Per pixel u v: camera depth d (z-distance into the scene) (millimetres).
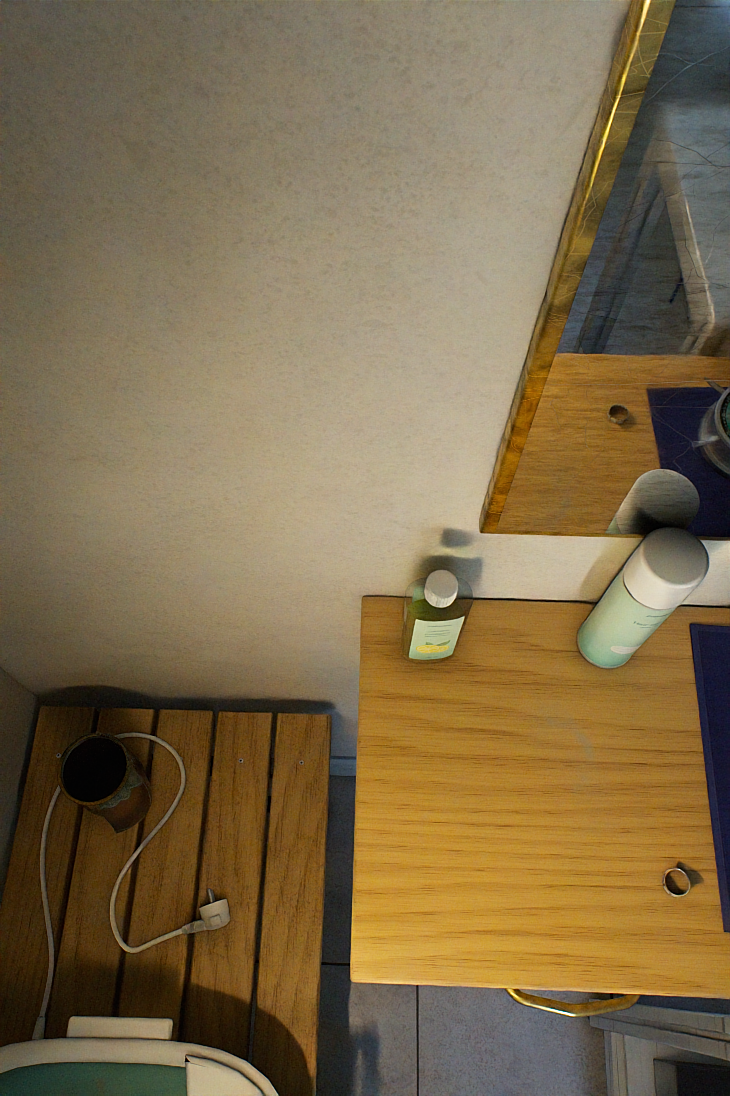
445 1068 1446
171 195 442
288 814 1175
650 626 762
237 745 1215
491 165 420
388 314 517
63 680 1225
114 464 684
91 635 1050
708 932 767
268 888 1135
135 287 503
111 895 1131
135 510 753
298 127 404
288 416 616
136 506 747
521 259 474
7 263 490
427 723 846
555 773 826
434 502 723
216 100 393
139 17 361
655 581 688
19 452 673
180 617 986
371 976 751
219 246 472
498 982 749
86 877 1140
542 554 807
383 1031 1469
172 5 356
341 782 1645
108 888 1134
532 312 511
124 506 747
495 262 476
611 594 769
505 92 385
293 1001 1079
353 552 816
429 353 548
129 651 1101
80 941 1108
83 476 703
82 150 420
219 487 712
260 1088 895
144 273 493
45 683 1241
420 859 792
